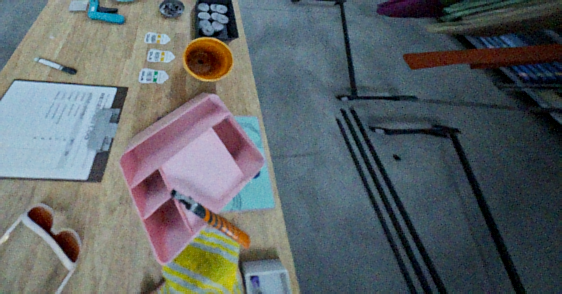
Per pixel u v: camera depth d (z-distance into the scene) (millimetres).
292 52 1557
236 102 507
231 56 472
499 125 1365
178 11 675
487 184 1119
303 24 1776
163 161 330
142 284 306
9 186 358
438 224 978
